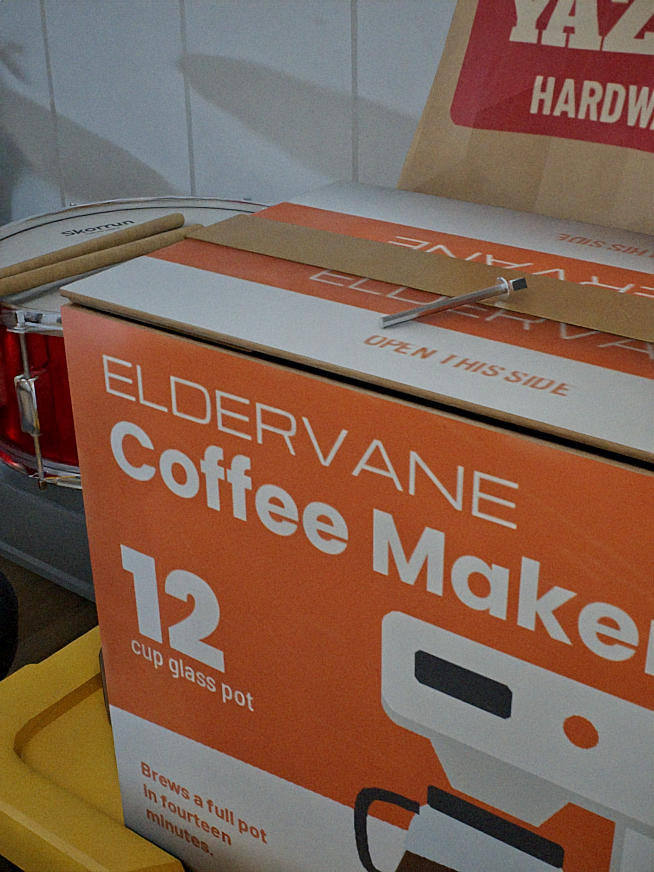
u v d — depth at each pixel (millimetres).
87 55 1253
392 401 490
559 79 707
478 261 613
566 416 453
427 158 758
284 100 1117
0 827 756
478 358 503
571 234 650
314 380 510
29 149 1365
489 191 738
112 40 1223
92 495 636
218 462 566
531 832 532
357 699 569
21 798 761
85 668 879
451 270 598
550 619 481
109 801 778
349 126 1083
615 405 461
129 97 1238
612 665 471
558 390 474
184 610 625
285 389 522
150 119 1232
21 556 1660
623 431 441
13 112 1359
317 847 633
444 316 546
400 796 576
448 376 487
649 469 481
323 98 1089
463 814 555
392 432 495
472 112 737
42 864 739
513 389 475
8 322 915
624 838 501
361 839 607
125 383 586
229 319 547
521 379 484
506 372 490
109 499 628
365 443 506
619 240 639
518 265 606
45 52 1291
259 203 1142
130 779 721
